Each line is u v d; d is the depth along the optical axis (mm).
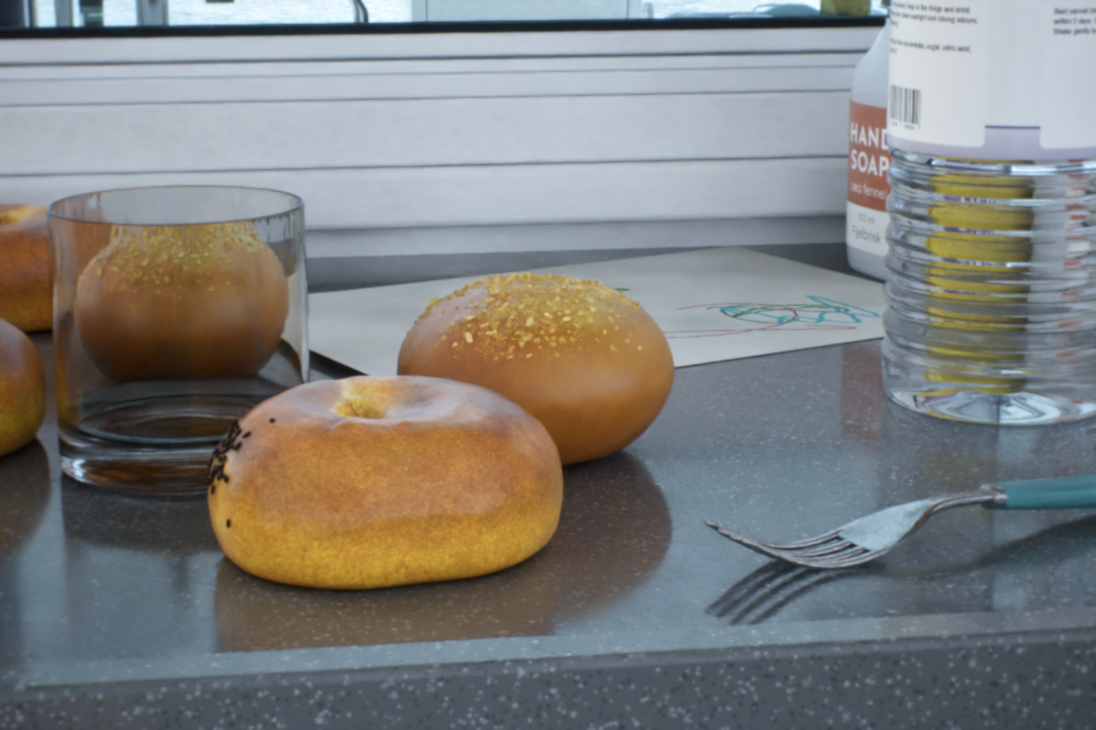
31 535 678
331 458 620
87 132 1095
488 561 632
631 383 732
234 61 1134
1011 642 548
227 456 640
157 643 586
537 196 1127
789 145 1150
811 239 1173
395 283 1066
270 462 625
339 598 620
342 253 1137
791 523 688
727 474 742
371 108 1113
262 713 523
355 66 1117
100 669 525
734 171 1140
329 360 907
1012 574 640
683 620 602
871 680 544
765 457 762
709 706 539
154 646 584
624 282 1064
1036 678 551
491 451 632
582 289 755
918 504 666
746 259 1122
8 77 1093
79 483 733
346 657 533
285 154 1112
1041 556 656
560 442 730
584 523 689
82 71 1097
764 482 732
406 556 621
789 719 543
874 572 642
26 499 715
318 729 526
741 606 613
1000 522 689
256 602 617
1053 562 650
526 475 638
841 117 1150
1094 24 770
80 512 701
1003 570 643
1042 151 775
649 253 1143
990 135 776
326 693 524
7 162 1092
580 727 536
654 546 666
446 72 1124
